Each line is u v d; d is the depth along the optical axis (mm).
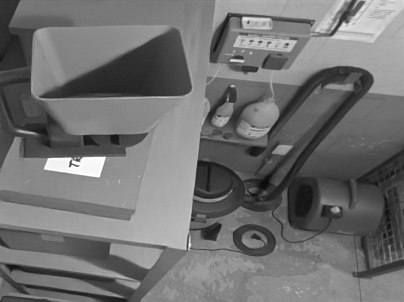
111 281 1528
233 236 2648
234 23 1615
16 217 792
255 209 2746
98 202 722
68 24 764
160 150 871
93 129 647
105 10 784
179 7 787
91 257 1171
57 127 700
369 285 2486
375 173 2586
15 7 1045
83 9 786
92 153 766
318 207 2338
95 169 757
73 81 691
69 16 775
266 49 1665
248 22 1603
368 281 2499
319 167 2694
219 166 2431
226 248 2613
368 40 1660
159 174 840
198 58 1011
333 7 1547
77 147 771
